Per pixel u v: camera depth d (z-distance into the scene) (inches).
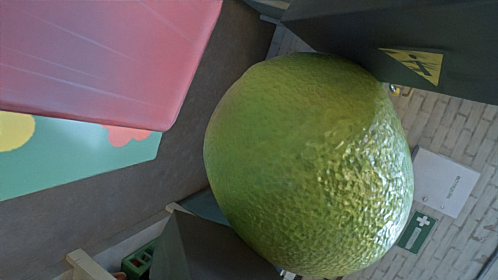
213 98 75.24
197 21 8.75
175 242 2.36
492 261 74.72
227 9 64.88
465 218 76.84
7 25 4.47
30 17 4.64
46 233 43.47
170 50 8.22
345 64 2.19
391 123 2.05
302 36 2.63
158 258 2.53
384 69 2.29
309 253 2.04
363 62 2.41
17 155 7.78
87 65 6.03
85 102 6.37
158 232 72.13
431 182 74.53
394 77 2.33
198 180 86.98
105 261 56.30
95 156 10.64
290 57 2.21
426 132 79.02
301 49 90.03
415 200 76.66
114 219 58.65
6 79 4.69
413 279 84.37
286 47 91.80
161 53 7.95
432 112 77.95
